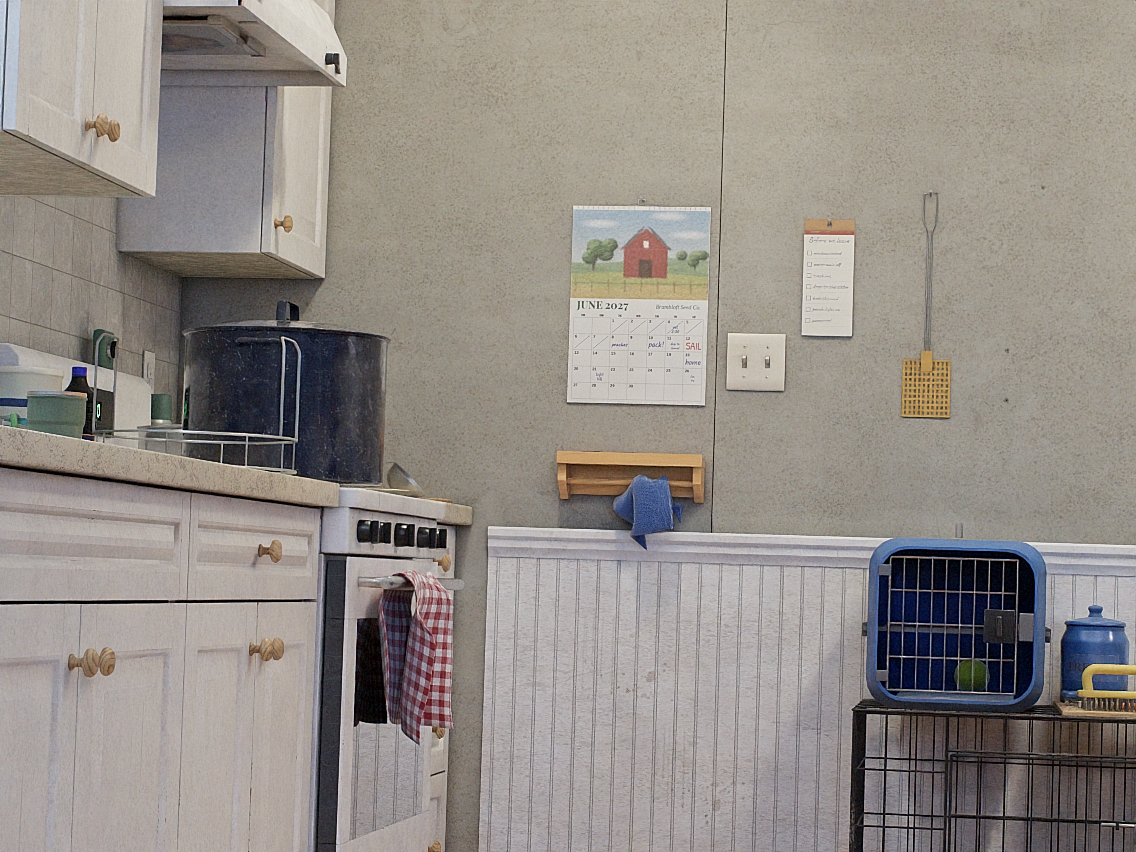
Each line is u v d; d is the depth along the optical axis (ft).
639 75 19.136
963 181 18.787
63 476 10.928
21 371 14.908
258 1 15.684
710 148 19.038
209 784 13.115
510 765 18.965
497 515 19.092
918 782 18.573
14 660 10.435
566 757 18.908
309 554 14.998
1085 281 18.635
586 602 18.952
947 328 18.744
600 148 19.143
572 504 19.025
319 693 15.147
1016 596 16.907
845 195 18.891
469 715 19.037
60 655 10.947
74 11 13.971
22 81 13.238
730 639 18.802
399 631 16.056
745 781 18.732
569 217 19.145
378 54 19.400
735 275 18.963
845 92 18.933
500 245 19.200
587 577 18.961
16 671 10.522
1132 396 18.548
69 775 11.082
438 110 19.317
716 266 18.984
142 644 12.007
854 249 18.861
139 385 17.648
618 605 18.922
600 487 18.959
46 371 14.974
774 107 18.994
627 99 19.138
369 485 15.841
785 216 18.939
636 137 19.113
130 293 18.330
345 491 15.157
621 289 19.051
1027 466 18.616
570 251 19.130
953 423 18.701
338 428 15.434
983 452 18.662
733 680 18.783
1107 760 16.714
